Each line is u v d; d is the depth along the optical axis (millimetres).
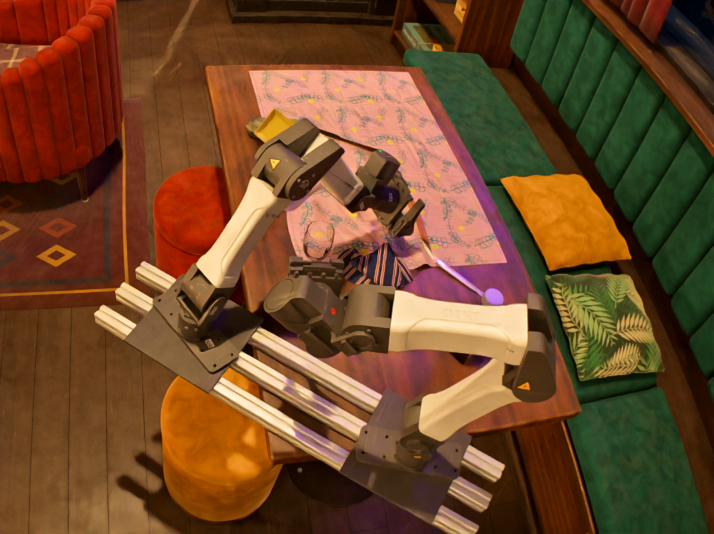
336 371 1157
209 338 1195
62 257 2349
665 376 1501
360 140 1601
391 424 1077
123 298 1285
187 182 1941
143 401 1985
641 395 1389
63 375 2051
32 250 2375
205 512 1633
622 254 1640
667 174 1483
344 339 775
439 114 1675
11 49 2453
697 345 1370
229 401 1149
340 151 984
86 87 2099
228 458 1400
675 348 1545
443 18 2582
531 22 2144
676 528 1136
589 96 1860
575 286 1525
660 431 1313
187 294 1134
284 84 1756
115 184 2576
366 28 3337
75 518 1752
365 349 776
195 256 1857
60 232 2426
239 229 1047
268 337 1211
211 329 1197
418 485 1000
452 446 1030
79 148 2256
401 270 1326
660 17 1392
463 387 838
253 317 1232
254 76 1782
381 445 1043
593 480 1285
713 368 1300
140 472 1838
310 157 977
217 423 1454
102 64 2103
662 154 1495
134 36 3290
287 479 1804
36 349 2114
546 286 1637
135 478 1827
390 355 1206
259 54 3154
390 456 1029
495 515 1669
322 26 3340
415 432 909
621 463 1277
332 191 1129
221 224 1832
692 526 1127
